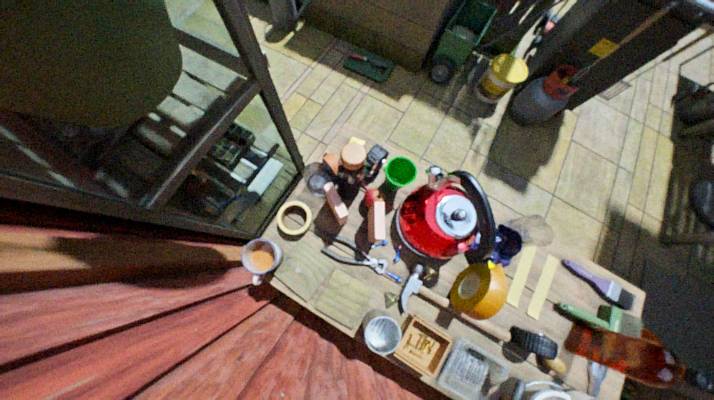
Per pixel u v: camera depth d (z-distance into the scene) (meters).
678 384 0.925
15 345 0.176
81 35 0.140
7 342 0.175
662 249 1.342
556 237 1.355
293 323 0.628
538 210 1.398
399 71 1.661
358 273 0.542
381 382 0.571
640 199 1.429
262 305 0.588
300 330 0.600
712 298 1.254
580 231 1.367
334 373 0.474
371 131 1.523
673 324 1.218
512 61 1.404
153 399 0.216
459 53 1.387
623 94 1.661
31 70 0.135
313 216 0.576
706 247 1.349
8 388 0.155
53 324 0.216
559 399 0.404
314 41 1.729
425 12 1.246
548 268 0.549
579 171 1.475
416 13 1.277
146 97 0.220
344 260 0.535
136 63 0.185
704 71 1.756
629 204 1.424
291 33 1.749
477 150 1.499
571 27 1.217
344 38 1.717
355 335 0.506
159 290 0.392
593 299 0.530
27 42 0.123
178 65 0.244
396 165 0.540
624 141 1.547
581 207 1.408
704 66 1.772
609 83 1.233
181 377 0.260
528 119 1.465
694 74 1.743
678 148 1.543
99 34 0.148
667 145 1.546
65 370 0.190
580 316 0.494
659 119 1.607
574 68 1.237
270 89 0.683
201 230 0.761
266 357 0.407
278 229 0.566
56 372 0.184
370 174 0.571
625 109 1.623
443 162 1.472
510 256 0.537
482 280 0.440
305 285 0.512
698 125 1.472
